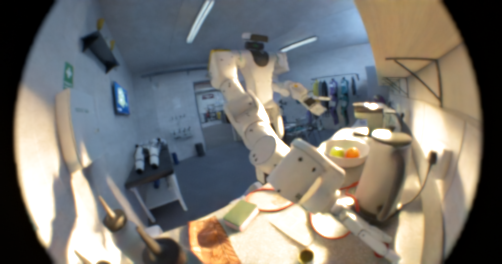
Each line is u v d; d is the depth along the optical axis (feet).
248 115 1.453
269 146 0.902
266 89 2.364
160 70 9.633
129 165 4.724
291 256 0.680
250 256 0.743
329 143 2.110
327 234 0.771
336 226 0.811
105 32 2.186
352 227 0.387
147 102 9.394
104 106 3.050
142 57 6.464
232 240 0.915
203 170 9.050
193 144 12.316
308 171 0.643
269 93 2.416
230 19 5.502
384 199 0.601
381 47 0.516
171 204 5.468
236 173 8.066
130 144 5.775
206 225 1.095
